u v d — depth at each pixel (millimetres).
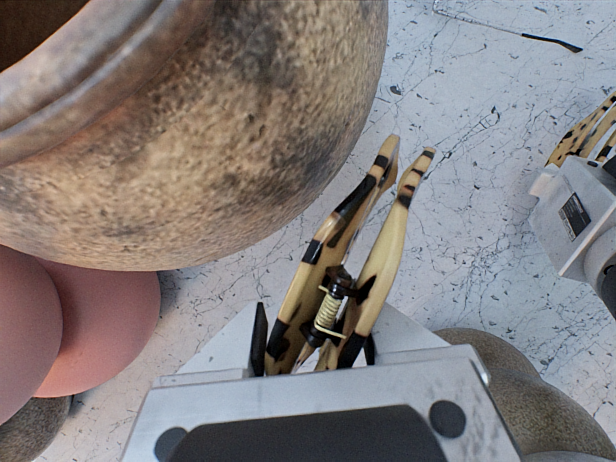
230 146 122
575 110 319
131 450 61
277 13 109
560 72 321
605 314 312
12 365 181
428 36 334
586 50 319
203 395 68
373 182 97
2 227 133
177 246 154
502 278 323
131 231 135
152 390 71
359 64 148
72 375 252
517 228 322
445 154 331
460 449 55
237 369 94
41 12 260
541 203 255
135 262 161
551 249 228
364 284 96
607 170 220
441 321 328
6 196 116
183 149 115
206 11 84
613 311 178
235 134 121
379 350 98
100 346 255
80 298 246
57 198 117
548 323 318
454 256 328
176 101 105
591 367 313
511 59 326
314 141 148
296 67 121
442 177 330
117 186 117
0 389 178
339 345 99
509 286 322
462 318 326
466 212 327
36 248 147
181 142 113
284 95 123
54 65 76
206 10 84
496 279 323
